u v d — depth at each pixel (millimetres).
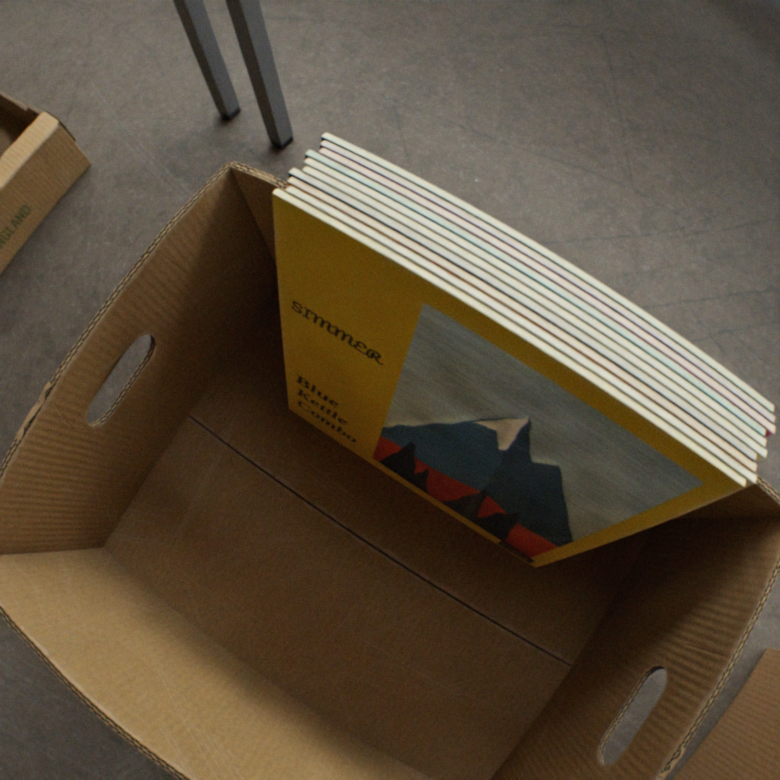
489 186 641
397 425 438
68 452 393
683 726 278
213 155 665
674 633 366
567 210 631
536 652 500
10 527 358
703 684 290
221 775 296
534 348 266
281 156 660
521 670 496
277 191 290
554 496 376
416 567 526
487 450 382
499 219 629
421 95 682
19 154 563
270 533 538
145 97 702
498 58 701
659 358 260
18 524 367
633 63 702
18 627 298
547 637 503
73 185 665
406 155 655
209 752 315
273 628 513
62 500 417
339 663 503
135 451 502
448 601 517
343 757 422
